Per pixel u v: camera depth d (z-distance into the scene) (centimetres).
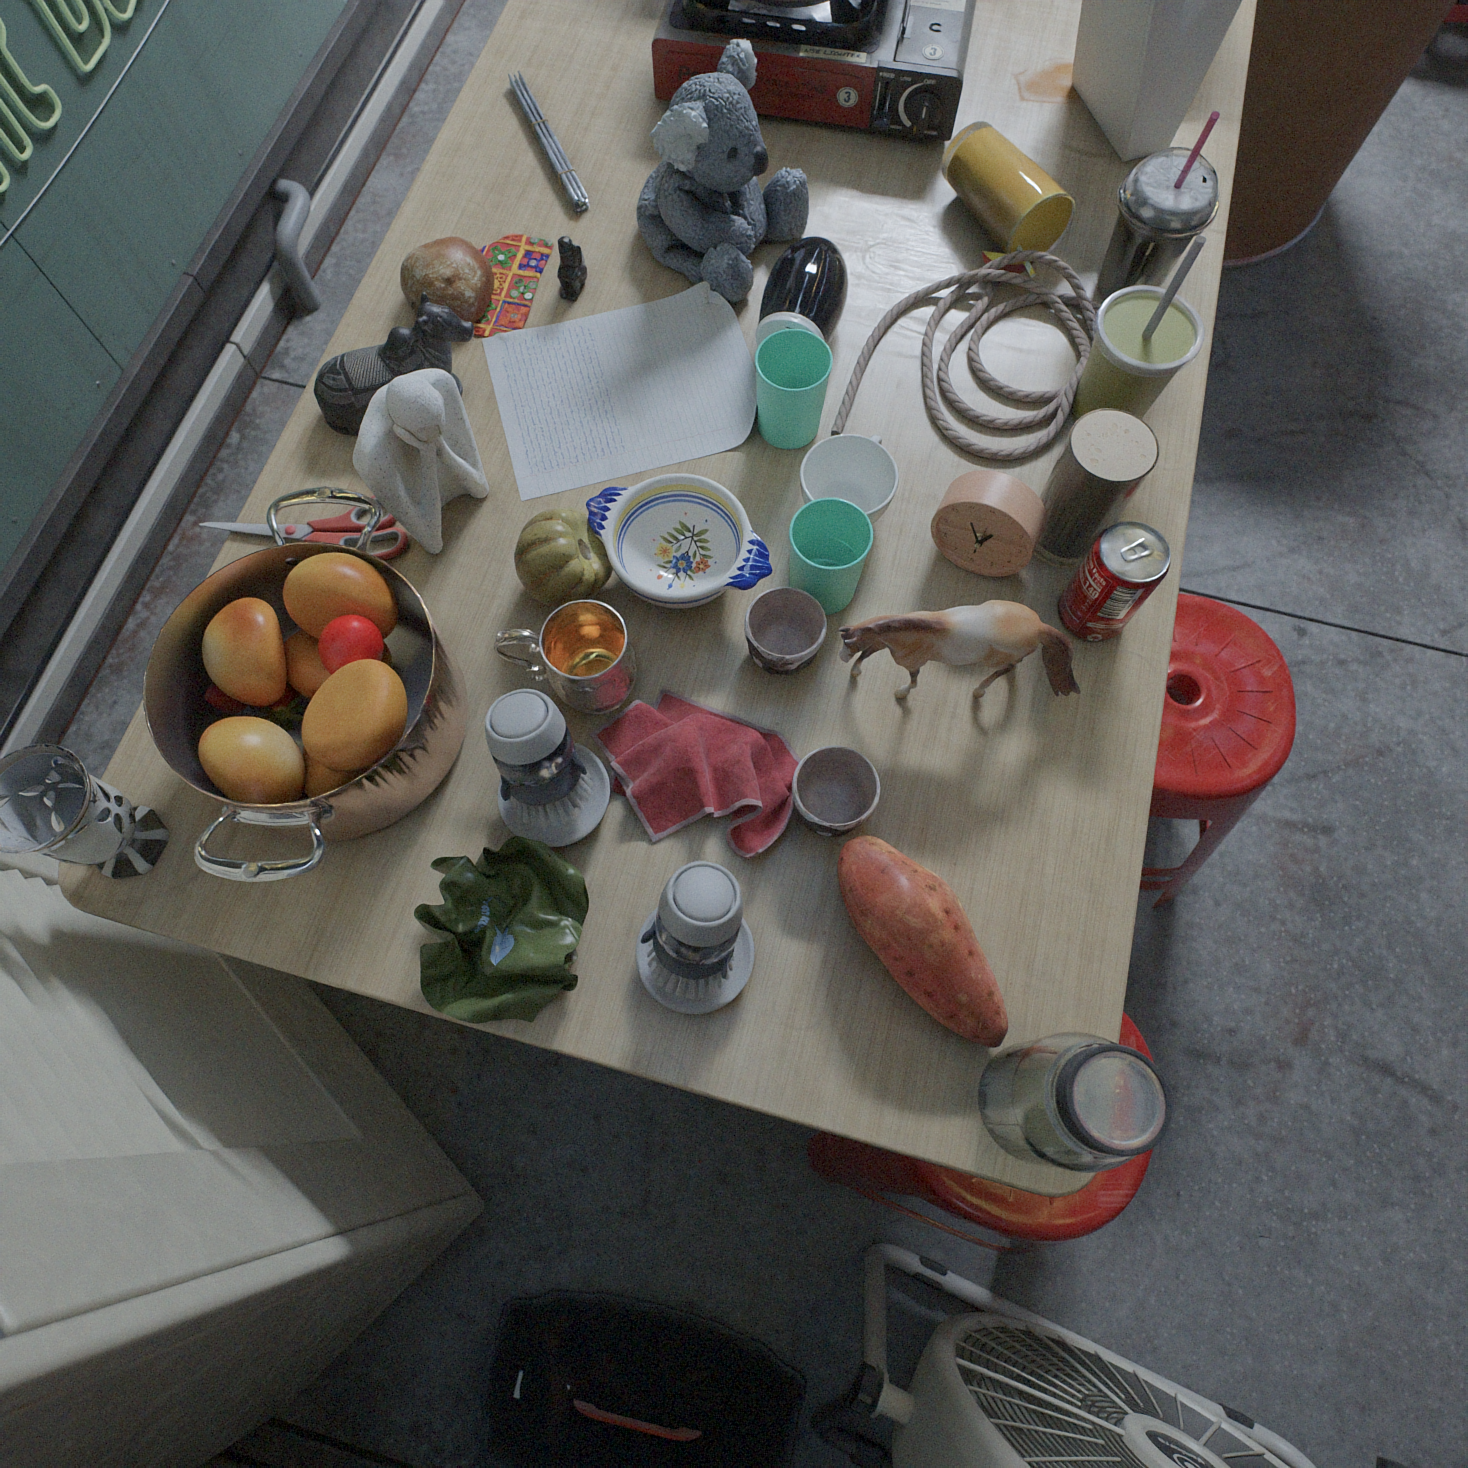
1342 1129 150.5
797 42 113.8
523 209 117.0
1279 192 193.4
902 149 120.0
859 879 80.8
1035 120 121.5
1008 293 112.0
